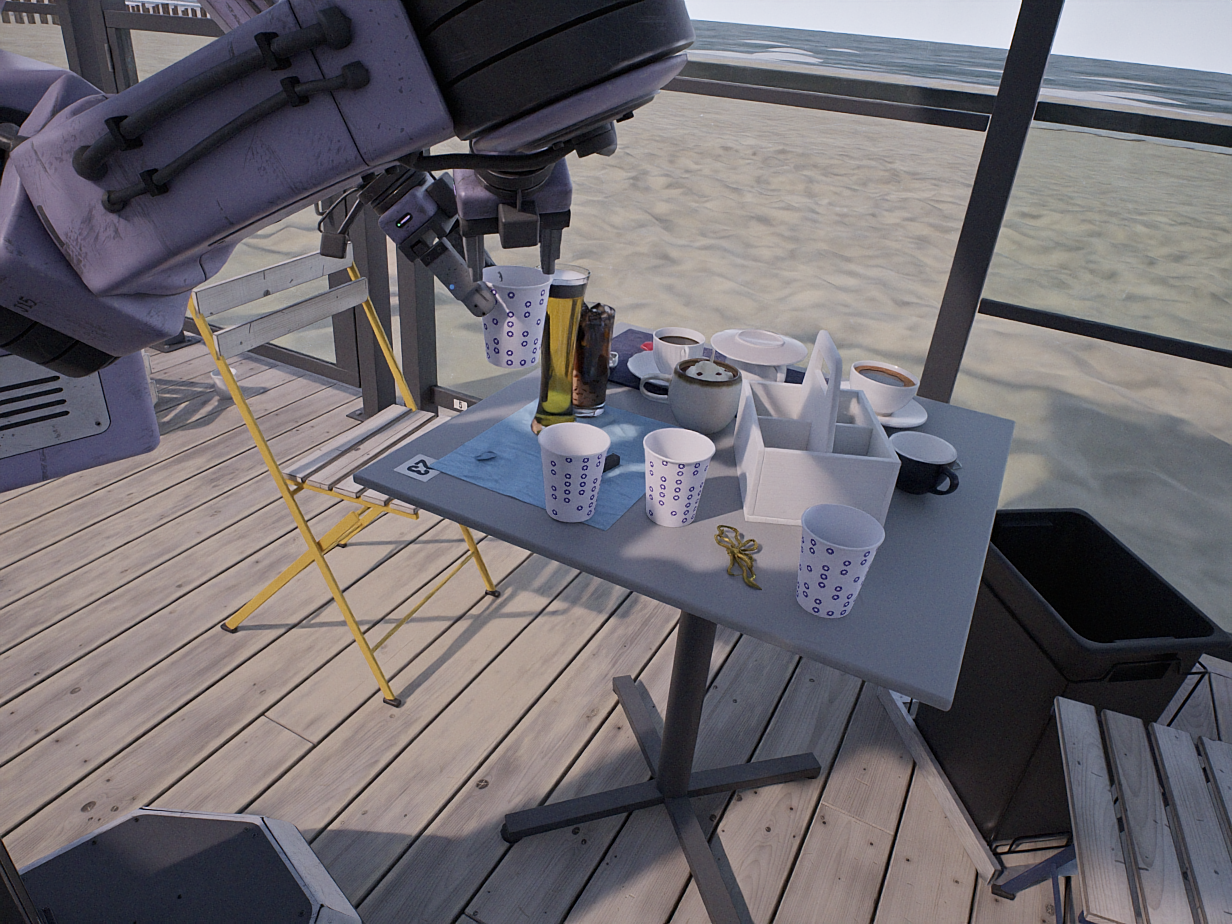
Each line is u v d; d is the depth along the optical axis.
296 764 1.510
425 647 1.800
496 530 0.903
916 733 1.611
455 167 0.323
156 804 1.399
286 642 1.776
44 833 1.332
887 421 1.195
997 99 1.524
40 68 0.445
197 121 0.296
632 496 0.981
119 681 1.639
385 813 1.422
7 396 0.481
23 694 1.587
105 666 1.671
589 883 1.336
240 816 1.114
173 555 2.010
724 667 1.808
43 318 0.361
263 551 2.053
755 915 1.306
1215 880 0.887
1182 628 1.264
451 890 1.307
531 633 1.860
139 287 0.346
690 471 0.887
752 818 1.468
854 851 1.422
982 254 1.646
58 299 0.346
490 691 1.694
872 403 1.196
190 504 2.211
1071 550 1.505
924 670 0.751
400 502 1.434
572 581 2.056
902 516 0.987
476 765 1.528
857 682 1.795
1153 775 1.016
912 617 0.818
